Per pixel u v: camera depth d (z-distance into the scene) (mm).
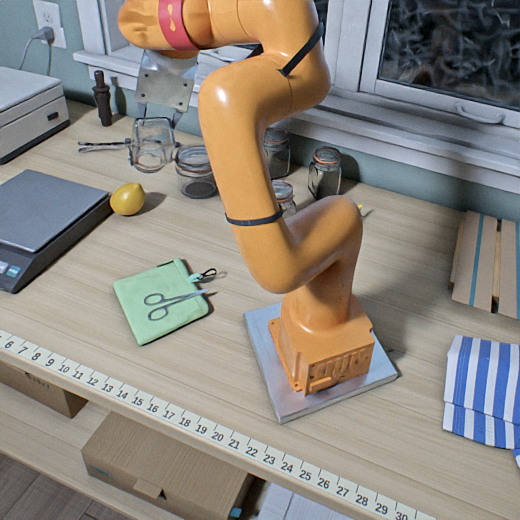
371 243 994
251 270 542
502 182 1051
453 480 617
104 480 1127
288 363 694
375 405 693
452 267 930
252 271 542
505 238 1023
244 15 547
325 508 1113
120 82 1278
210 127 494
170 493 1043
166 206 1022
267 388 689
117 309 784
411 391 718
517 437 665
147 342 738
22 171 1070
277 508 1102
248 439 632
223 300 824
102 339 734
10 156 1092
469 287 886
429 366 758
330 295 646
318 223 575
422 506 588
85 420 1248
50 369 684
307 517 1093
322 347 663
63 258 865
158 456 1096
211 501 1031
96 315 770
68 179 1064
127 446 1106
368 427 664
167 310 772
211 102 486
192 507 1041
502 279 914
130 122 1310
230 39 598
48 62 1348
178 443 1124
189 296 797
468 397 702
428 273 937
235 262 904
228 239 956
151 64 730
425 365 759
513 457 651
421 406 699
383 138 1066
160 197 1046
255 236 513
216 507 1023
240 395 683
